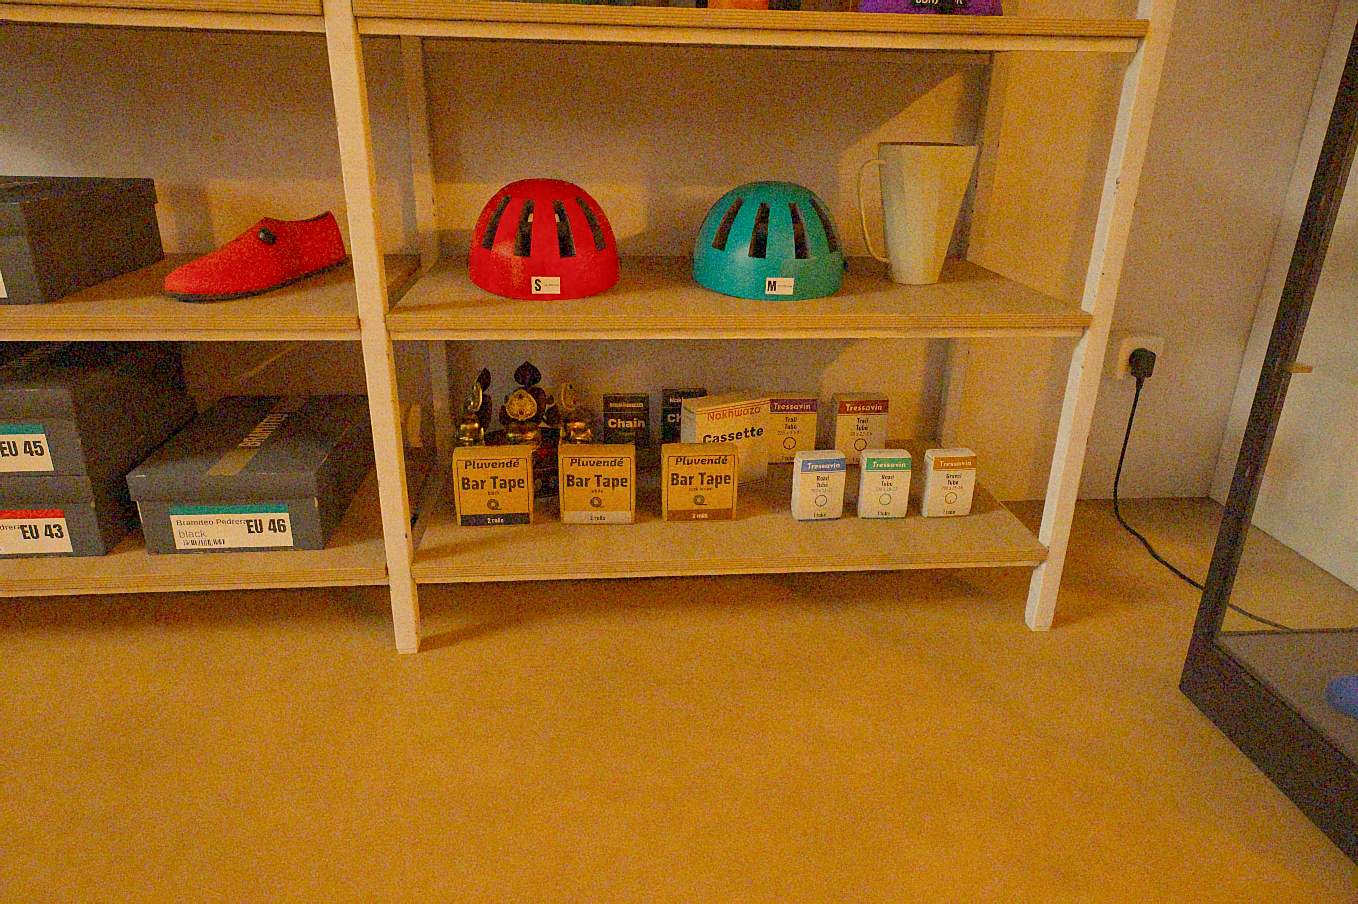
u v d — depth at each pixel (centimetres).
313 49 138.4
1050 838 96.7
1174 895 90.2
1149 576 150.8
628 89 144.5
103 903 87.1
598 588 143.5
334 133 142.9
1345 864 94.5
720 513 134.3
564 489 130.8
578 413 142.1
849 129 149.8
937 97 149.3
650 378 162.3
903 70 147.3
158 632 129.9
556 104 144.3
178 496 119.1
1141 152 109.7
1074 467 124.7
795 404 152.3
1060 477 125.2
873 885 90.4
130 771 103.6
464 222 149.5
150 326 106.0
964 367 162.7
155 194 136.2
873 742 110.3
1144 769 107.0
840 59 142.6
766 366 163.5
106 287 119.4
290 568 119.4
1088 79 150.6
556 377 160.6
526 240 135.4
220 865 91.4
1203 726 114.7
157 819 96.9
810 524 134.6
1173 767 107.5
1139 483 179.6
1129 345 163.8
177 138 141.1
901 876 91.5
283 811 98.2
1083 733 112.8
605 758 106.7
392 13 96.6
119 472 124.5
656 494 143.8
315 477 119.9
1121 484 179.3
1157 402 173.5
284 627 131.6
